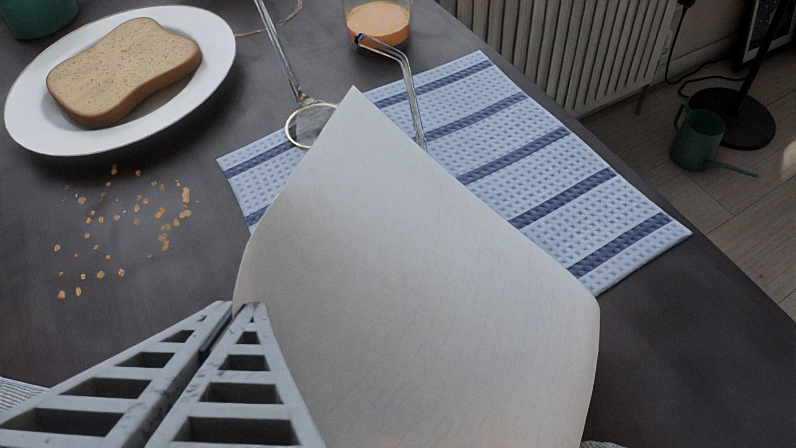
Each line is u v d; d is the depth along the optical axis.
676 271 0.338
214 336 0.106
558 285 0.270
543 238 0.358
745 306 0.320
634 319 0.320
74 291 0.352
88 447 0.069
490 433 0.189
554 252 0.351
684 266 0.340
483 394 0.190
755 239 1.244
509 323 0.218
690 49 1.570
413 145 0.257
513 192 0.383
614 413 0.288
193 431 0.079
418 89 0.454
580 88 1.232
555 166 0.395
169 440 0.072
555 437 0.219
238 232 0.375
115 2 0.583
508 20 0.974
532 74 1.120
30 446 0.068
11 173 0.425
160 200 0.397
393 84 0.460
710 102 1.509
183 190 0.401
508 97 0.442
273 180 0.401
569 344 0.251
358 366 0.155
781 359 0.298
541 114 0.429
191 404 0.081
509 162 0.400
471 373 0.187
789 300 1.141
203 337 0.104
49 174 0.421
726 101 1.508
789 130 1.459
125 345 0.327
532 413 0.211
